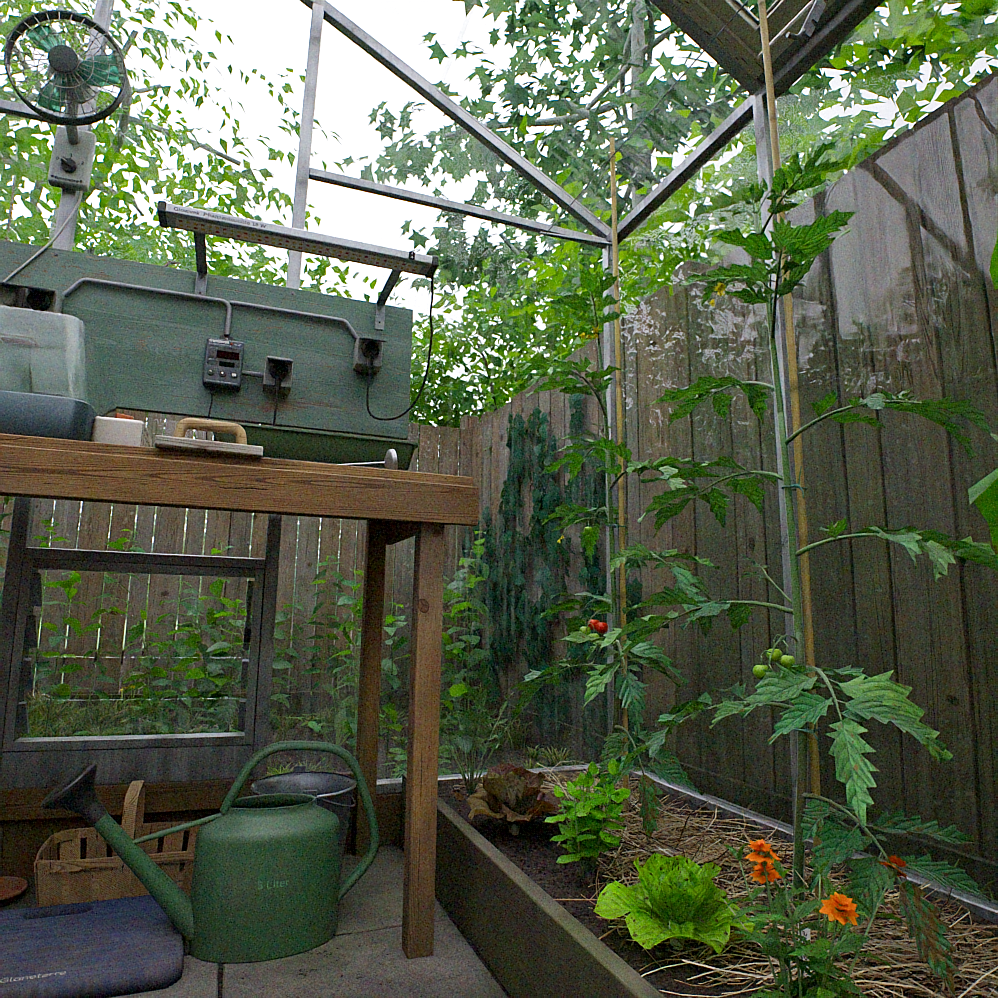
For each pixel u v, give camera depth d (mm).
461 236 9580
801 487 987
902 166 1328
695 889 805
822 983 564
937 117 1261
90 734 2565
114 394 1488
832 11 1283
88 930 1032
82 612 2944
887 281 1348
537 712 2733
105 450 993
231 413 1577
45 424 998
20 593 1377
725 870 1071
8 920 1045
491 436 3502
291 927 1050
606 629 1352
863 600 1349
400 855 1509
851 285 1432
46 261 1474
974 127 1187
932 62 6809
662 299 2118
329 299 1707
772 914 595
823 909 545
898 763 1244
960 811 1126
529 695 1530
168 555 1499
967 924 888
